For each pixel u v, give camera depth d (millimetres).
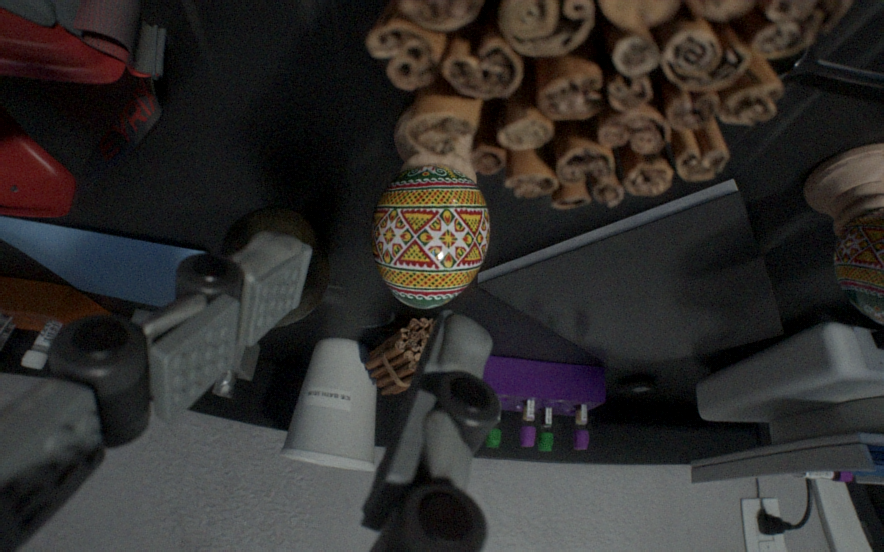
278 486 488
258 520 463
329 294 344
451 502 54
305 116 180
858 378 271
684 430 594
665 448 577
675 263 241
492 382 425
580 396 431
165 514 442
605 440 571
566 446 559
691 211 198
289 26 139
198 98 169
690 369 445
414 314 364
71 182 193
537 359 442
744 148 169
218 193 233
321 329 419
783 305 295
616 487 554
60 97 168
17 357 477
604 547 512
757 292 262
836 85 133
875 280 138
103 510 429
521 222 238
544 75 50
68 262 323
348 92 167
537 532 512
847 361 268
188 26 137
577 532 518
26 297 379
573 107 53
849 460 239
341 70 157
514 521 515
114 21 103
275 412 518
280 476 494
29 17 92
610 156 58
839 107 141
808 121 149
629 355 386
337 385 406
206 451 488
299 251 93
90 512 426
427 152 62
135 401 54
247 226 198
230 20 136
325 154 201
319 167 210
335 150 199
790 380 309
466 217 142
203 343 64
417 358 333
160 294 367
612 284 271
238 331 83
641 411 599
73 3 99
